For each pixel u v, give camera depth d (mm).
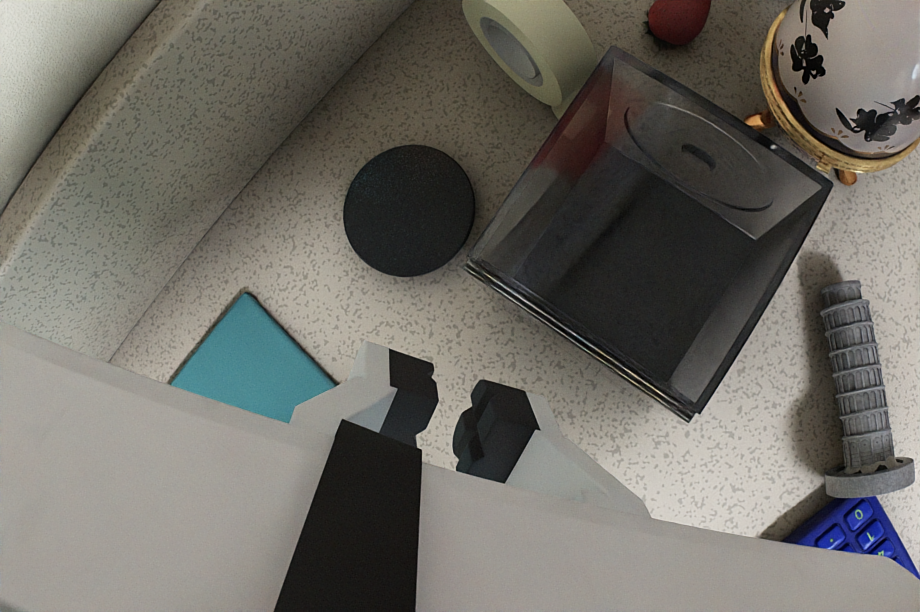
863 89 152
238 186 269
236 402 257
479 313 248
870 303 219
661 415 230
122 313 261
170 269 270
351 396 100
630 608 66
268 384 255
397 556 56
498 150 255
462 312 249
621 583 70
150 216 234
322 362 257
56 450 53
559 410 238
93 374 65
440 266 242
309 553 51
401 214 247
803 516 214
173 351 271
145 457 58
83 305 235
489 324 247
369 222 249
